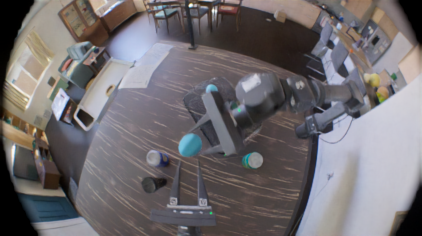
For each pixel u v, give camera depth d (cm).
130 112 65.3
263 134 61.0
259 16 285.1
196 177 52.7
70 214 65.1
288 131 61.6
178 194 25.4
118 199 44.8
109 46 240.1
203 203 24.3
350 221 39.2
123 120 63.2
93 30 198.7
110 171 50.7
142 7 318.3
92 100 75.4
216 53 84.1
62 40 126.9
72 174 109.4
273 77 17.9
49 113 147.3
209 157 56.6
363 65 94.0
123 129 60.9
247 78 20.4
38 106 105.0
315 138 144.7
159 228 41.0
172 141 59.3
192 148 31.5
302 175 51.7
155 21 214.3
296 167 53.7
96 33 214.7
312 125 48.1
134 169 52.6
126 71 80.9
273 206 46.4
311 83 20.3
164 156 50.1
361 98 19.8
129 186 48.7
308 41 247.4
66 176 104.6
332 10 205.2
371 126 58.1
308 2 207.3
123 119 63.4
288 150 57.5
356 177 59.1
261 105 19.0
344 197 62.1
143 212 43.8
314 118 46.5
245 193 49.7
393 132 30.3
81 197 39.9
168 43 90.7
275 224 42.2
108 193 45.2
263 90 18.1
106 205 41.9
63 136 134.9
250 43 219.9
